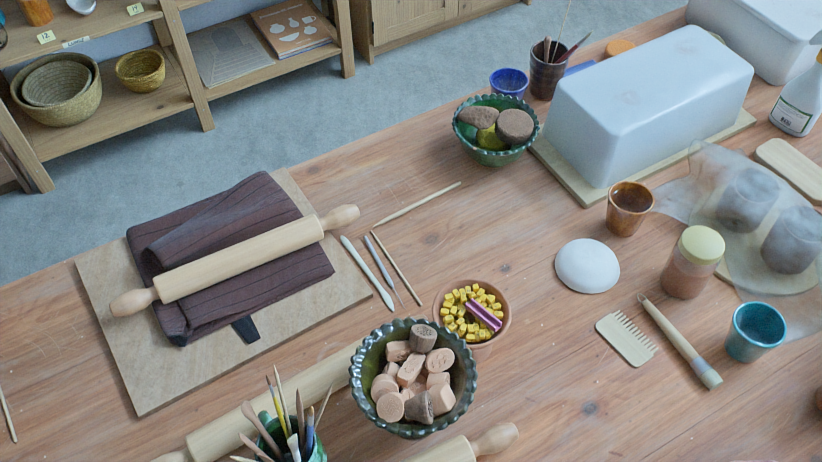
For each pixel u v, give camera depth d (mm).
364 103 2561
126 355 1089
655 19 1615
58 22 2047
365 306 1156
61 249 2171
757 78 1490
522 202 1288
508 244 1230
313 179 1325
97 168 2375
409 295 1168
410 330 997
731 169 1334
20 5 1980
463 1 2676
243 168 2371
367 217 1269
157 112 2336
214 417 1042
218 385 1073
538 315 1144
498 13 2882
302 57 2503
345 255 1201
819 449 1007
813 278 1172
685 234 1096
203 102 2380
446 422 907
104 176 2353
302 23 2570
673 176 1324
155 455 1008
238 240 1197
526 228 1252
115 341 1104
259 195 1253
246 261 1143
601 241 1233
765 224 1241
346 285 1164
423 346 966
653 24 1604
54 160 2399
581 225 1255
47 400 1060
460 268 1200
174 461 963
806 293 1166
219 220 1195
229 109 2546
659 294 1166
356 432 1026
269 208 1220
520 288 1175
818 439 1016
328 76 2652
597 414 1041
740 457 1001
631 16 2864
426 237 1241
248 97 2584
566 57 1353
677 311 1146
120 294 1156
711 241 1087
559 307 1152
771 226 1238
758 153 1337
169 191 2311
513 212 1274
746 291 1169
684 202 1286
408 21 2605
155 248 1140
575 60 1529
